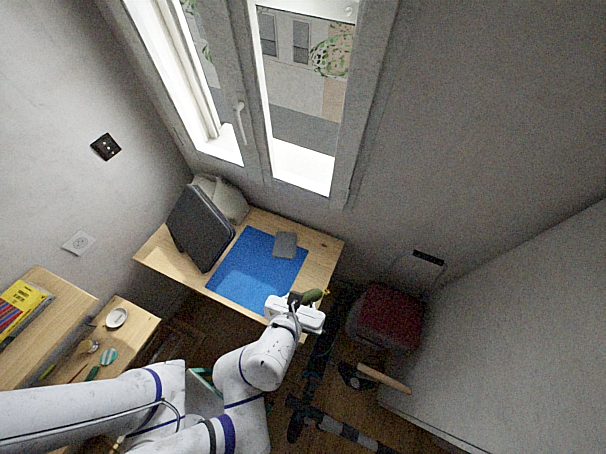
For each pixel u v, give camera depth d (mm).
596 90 422
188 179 1335
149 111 986
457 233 851
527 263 684
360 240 1168
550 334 536
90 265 994
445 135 594
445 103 538
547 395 492
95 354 1012
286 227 1217
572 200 591
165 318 1593
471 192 693
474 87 492
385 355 1574
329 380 1494
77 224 890
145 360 1463
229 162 1024
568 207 610
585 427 411
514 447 517
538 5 374
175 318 1651
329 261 1123
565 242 589
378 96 583
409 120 602
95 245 982
